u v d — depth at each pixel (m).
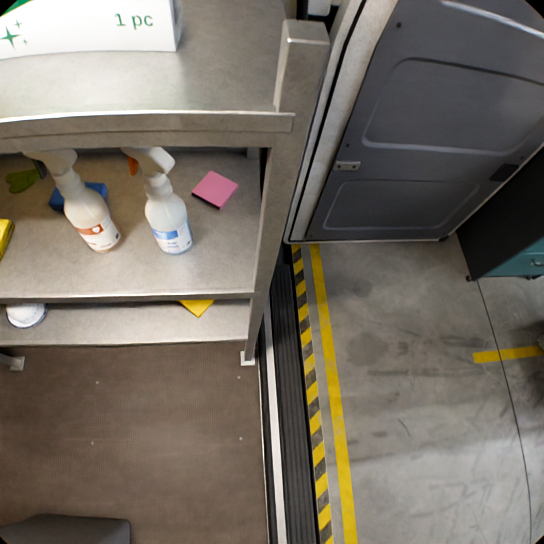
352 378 1.394
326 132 0.986
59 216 0.665
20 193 0.680
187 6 0.351
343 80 0.822
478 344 1.516
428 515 1.186
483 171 1.183
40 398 1.229
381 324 1.511
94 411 1.236
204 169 0.752
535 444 1.333
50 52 0.295
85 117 0.238
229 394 1.319
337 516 1.165
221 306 1.035
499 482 1.255
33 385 1.246
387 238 1.656
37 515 1.001
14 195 0.676
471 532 1.162
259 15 0.354
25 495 1.070
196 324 1.003
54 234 0.647
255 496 1.172
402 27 0.680
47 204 0.675
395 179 1.203
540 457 1.308
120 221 0.674
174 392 1.301
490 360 1.486
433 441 1.312
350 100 0.882
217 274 0.646
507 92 0.857
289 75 0.223
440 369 1.447
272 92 0.293
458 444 1.314
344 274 1.601
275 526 1.121
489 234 1.493
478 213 1.562
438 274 1.656
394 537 1.145
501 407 1.395
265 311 1.479
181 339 0.960
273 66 0.311
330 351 1.434
